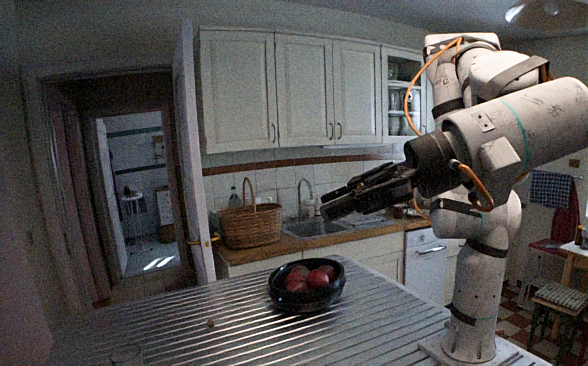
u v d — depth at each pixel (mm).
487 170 355
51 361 867
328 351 959
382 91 2284
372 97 2262
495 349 877
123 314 1170
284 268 1349
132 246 5441
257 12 1943
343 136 2239
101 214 3528
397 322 1098
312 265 1425
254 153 2259
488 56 425
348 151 2643
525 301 3019
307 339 1019
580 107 338
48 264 1643
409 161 406
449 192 743
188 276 4028
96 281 3353
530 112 346
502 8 2000
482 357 848
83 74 1548
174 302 1265
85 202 3069
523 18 1031
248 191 2321
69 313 1875
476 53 605
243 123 1870
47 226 1655
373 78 2220
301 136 2090
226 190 2236
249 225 1902
